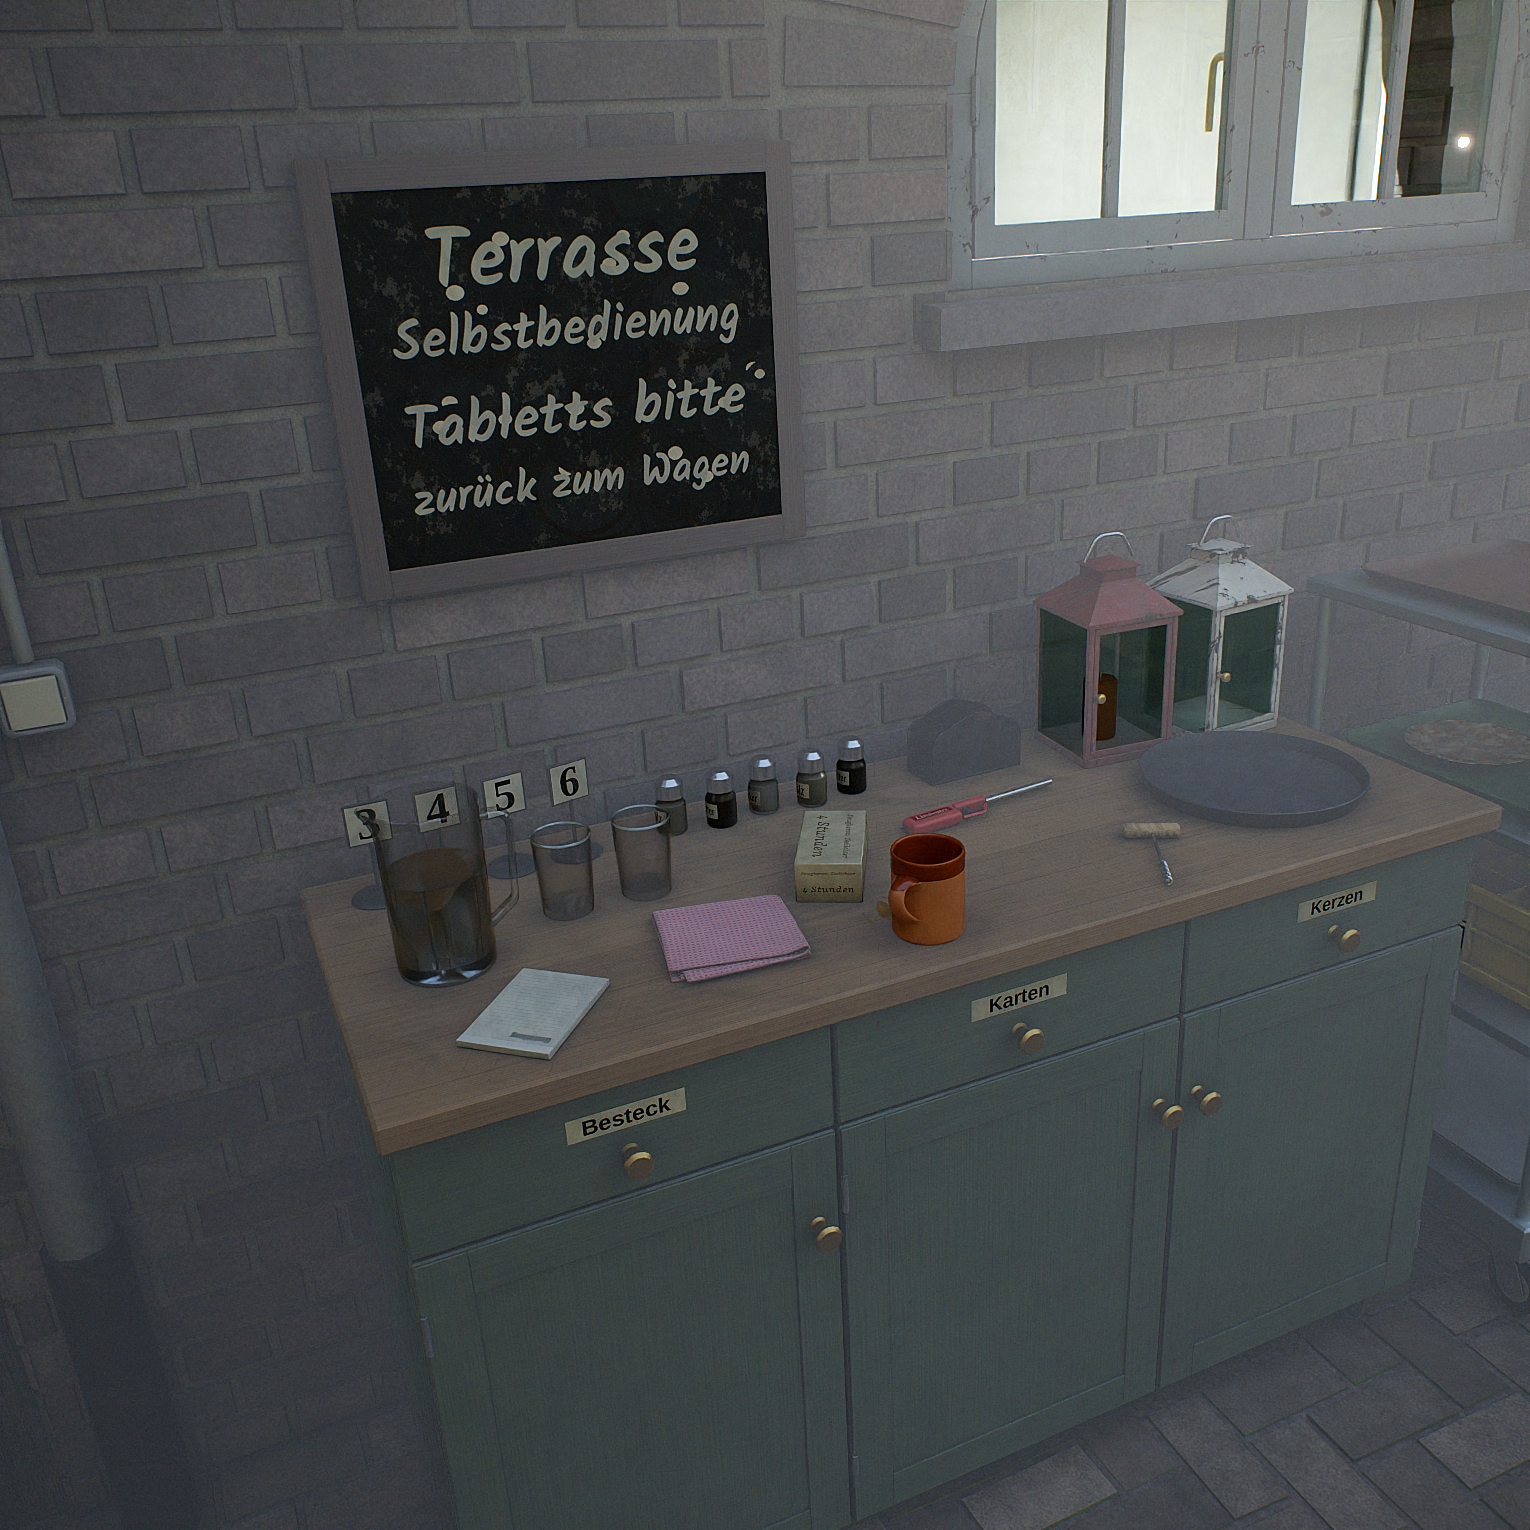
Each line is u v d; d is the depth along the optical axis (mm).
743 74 1725
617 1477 1617
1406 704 2572
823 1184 1596
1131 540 2198
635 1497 1639
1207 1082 1810
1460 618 2001
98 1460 1981
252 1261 1985
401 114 1591
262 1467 2065
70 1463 1964
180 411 1593
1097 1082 1726
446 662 1818
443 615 1789
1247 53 2033
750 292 1797
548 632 1862
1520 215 2337
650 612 1912
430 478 1709
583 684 1906
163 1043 1829
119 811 1704
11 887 1603
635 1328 1556
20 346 1509
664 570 1895
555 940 1633
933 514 2043
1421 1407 2056
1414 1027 1955
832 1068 1563
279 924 1841
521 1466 1553
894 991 1518
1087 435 2107
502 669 1846
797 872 1673
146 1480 1892
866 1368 1723
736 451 1860
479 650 1824
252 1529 1967
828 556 1987
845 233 1850
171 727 1698
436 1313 1437
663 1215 1516
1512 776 2158
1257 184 2112
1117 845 1789
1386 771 1962
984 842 1817
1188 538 2240
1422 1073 1993
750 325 1811
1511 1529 1871
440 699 1825
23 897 1693
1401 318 2275
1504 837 1994
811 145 1788
